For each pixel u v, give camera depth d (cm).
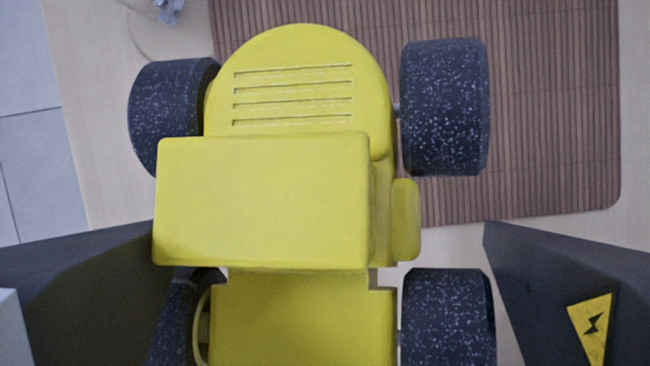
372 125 10.1
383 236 10.3
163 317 10.6
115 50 31.1
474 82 9.8
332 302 10.6
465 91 9.8
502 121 32.1
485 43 31.3
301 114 10.5
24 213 118.6
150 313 9.0
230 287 11.1
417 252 10.5
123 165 32.2
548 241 8.6
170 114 11.2
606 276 6.3
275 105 10.8
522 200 32.9
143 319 8.7
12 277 5.7
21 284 5.6
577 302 7.0
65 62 31.2
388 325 10.4
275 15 30.7
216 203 8.5
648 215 33.9
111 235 8.4
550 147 32.5
